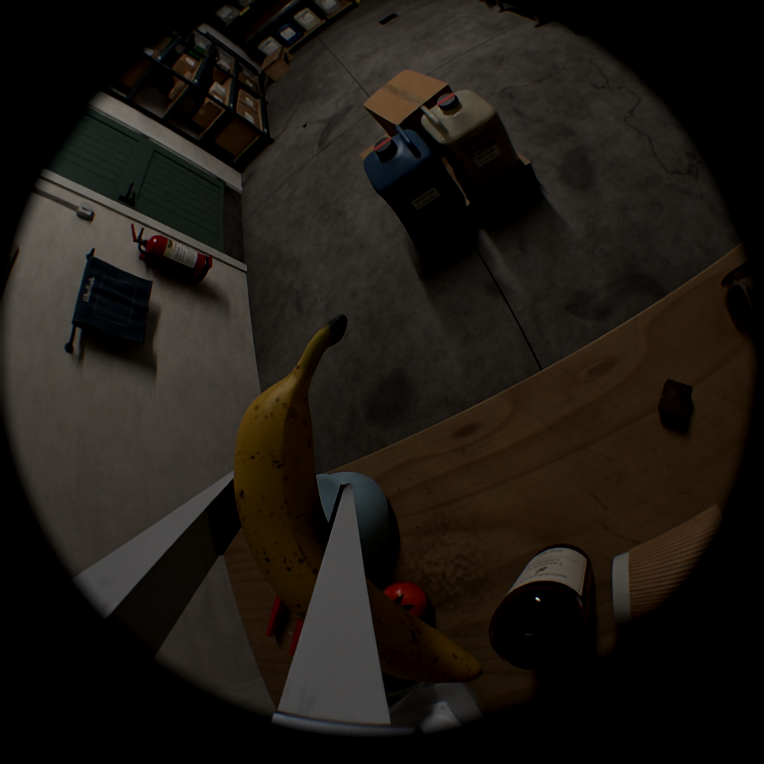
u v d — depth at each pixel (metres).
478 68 1.690
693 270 0.916
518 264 1.326
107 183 1.562
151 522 1.087
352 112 2.236
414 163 1.163
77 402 1.042
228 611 1.118
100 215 1.448
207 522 0.109
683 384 0.264
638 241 1.060
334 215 2.002
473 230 1.473
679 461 0.260
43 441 0.847
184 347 1.658
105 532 0.903
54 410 0.937
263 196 2.562
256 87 3.288
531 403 0.369
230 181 2.719
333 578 0.083
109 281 1.305
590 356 0.342
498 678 0.286
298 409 0.129
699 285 0.279
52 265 1.112
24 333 0.909
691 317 0.281
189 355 1.665
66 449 0.921
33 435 0.818
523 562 0.325
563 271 1.216
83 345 1.158
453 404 1.349
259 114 2.942
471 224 1.485
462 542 0.369
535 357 1.214
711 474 0.234
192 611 0.997
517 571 0.325
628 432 0.301
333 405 1.667
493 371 1.291
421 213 1.368
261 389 1.985
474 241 1.458
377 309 1.657
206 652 0.919
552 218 1.279
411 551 0.399
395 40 2.286
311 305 1.912
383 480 0.445
